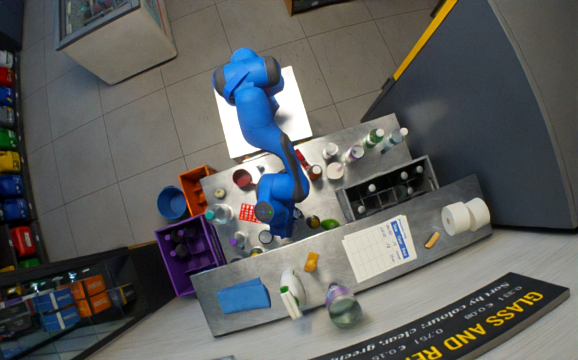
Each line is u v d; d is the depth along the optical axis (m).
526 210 0.838
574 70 0.662
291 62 2.567
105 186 2.549
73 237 2.527
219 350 0.922
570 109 0.654
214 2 2.643
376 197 1.511
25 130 2.634
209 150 2.536
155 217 2.511
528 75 0.666
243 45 2.596
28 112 2.648
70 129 2.606
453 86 1.054
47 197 2.567
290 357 0.736
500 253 0.839
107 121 2.594
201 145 2.541
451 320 0.572
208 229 1.903
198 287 1.053
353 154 1.466
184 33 2.629
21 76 2.691
